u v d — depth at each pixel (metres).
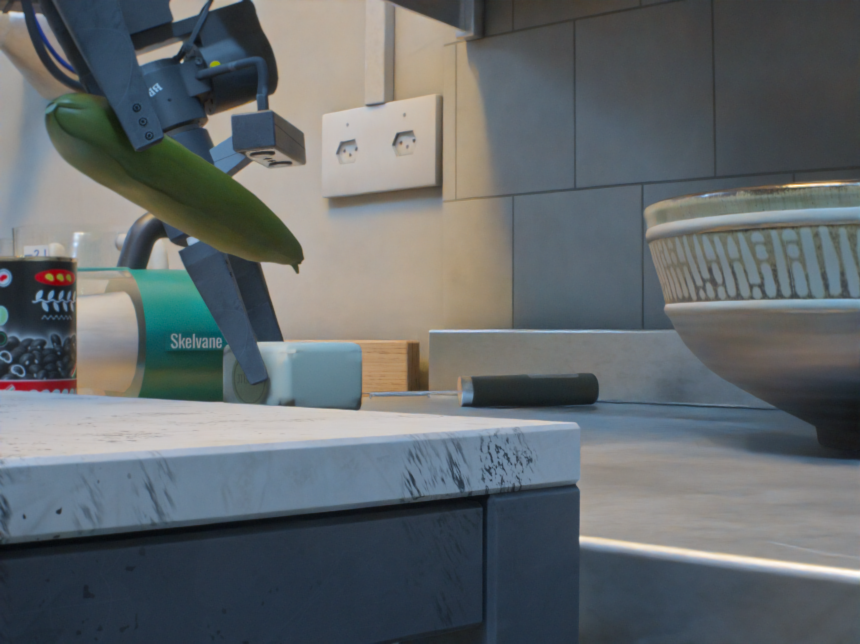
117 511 0.280
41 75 1.892
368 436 0.330
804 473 0.587
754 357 0.667
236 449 0.302
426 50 1.398
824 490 0.522
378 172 1.435
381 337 1.453
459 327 1.362
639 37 1.196
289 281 1.562
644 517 0.449
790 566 0.357
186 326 1.268
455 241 1.363
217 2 1.661
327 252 1.514
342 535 0.325
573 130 1.253
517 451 0.364
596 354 1.215
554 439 0.374
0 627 0.263
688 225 0.669
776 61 1.098
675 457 0.668
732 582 0.369
